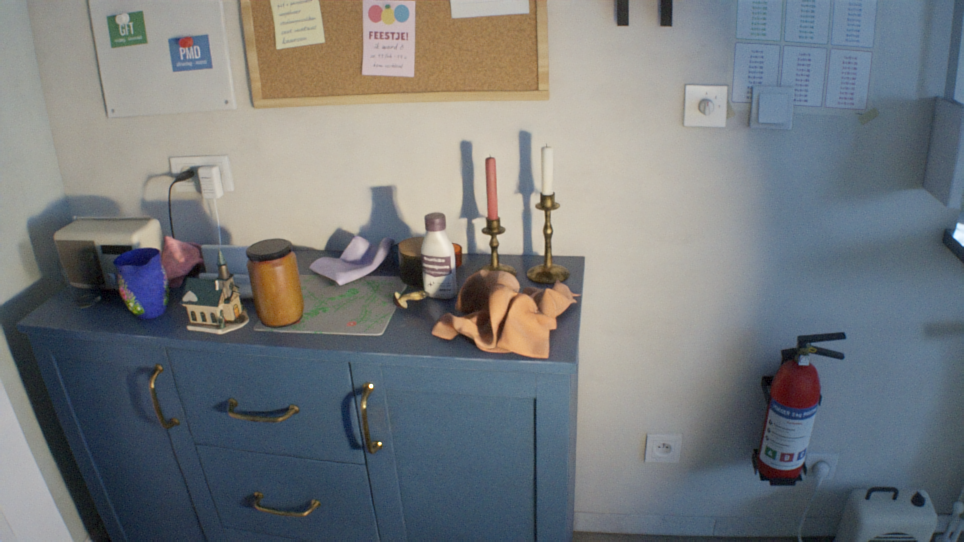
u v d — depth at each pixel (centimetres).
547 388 112.8
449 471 125.0
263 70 140.1
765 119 126.0
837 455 154.5
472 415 118.7
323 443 126.6
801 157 129.3
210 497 139.7
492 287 116.1
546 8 125.2
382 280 139.1
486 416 118.3
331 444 126.3
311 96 140.5
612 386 158.1
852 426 151.7
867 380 146.2
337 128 143.9
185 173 152.2
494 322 112.5
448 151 141.9
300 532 138.8
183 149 152.3
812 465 156.8
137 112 148.9
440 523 131.2
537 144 138.1
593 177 138.8
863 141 125.5
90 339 126.0
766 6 119.1
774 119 125.7
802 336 137.5
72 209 165.1
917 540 140.0
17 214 147.0
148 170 156.2
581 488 172.2
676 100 129.6
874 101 122.0
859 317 140.5
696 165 134.0
